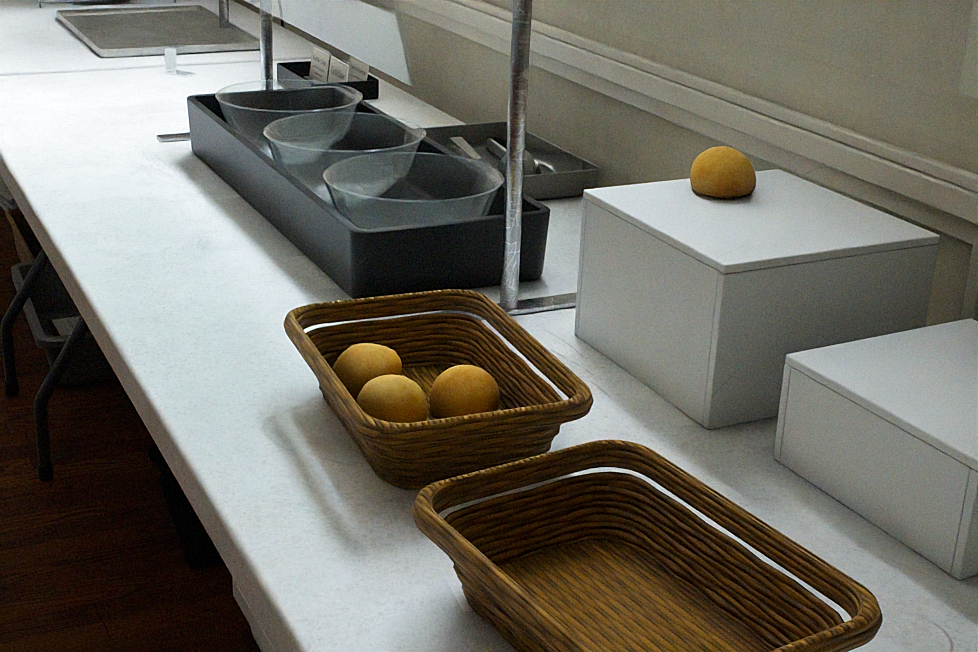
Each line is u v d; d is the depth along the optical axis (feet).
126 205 6.094
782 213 4.492
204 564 7.905
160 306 4.978
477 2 7.789
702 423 4.206
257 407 4.223
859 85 5.129
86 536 8.166
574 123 7.067
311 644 3.092
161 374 4.426
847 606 2.955
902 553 3.549
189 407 4.207
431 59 8.559
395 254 5.034
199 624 7.371
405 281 5.097
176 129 7.386
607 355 4.670
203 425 4.096
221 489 3.738
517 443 3.790
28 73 8.624
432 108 8.055
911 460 3.521
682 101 6.059
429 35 8.540
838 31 5.194
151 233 5.744
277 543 3.489
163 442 4.144
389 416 3.973
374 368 4.193
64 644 7.163
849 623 2.804
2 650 7.097
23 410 9.710
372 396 3.997
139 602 7.544
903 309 4.374
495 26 7.579
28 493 8.618
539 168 6.457
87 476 8.849
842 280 4.216
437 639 3.126
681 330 4.242
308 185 6.343
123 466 8.991
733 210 4.505
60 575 7.766
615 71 6.525
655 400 4.372
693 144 6.140
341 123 7.135
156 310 4.941
